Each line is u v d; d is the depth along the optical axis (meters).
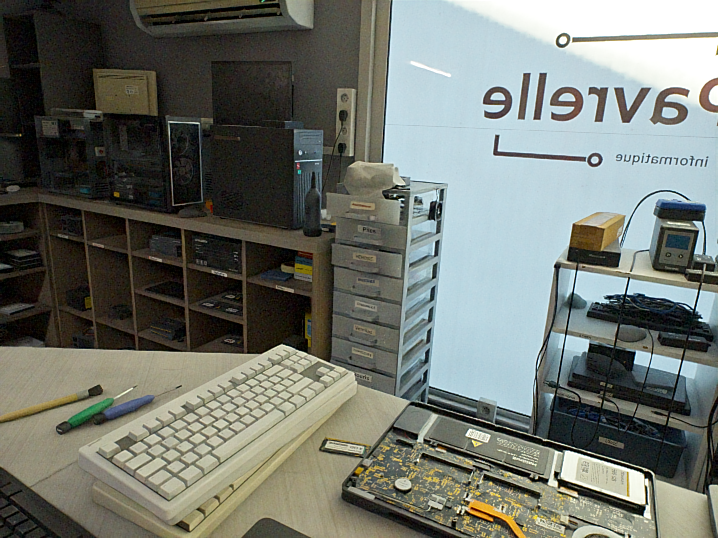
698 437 1.546
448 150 2.141
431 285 1.955
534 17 1.872
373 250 1.800
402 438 0.707
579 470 0.654
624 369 1.754
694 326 1.646
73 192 2.502
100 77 2.740
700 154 1.715
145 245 2.373
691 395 1.690
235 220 2.054
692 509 0.621
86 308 2.667
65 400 0.778
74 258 2.748
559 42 1.850
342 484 0.609
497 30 1.944
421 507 0.585
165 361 0.936
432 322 2.046
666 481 1.592
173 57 2.741
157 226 2.414
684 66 1.684
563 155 1.926
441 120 2.128
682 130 1.725
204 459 0.565
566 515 0.583
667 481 1.592
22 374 0.865
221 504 0.574
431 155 2.183
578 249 1.571
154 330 2.396
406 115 2.199
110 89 2.753
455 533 0.542
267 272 2.020
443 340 2.349
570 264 1.564
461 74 2.047
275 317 2.207
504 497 0.608
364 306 1.794
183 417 0.634
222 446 0.590
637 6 1.712
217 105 2.380
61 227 2.656
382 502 0.590
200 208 2.297
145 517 0.546
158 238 2.295
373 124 2.267
